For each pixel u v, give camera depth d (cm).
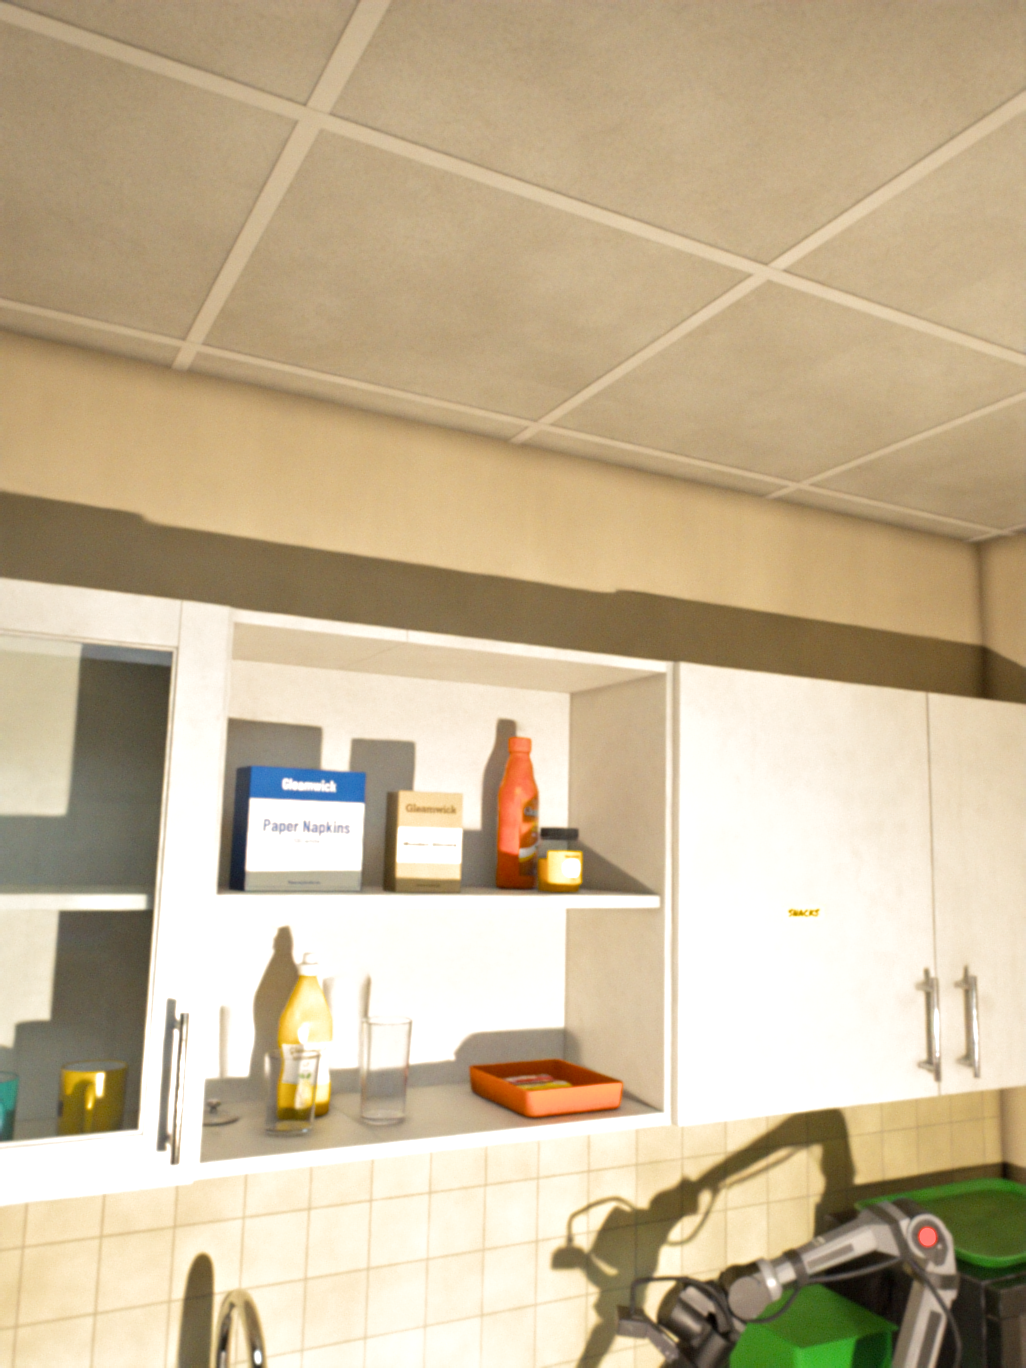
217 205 128.1
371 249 136.7
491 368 169.9
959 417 183.8
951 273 138.9
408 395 180.4
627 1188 192.5
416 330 157.9
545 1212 184.5
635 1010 171.2
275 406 180.0
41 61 105.0
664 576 213.5
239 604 173.2
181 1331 155.8
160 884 131.2
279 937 168.3
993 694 250.9
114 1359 151.4
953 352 160.6
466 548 193.6
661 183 121.7
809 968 176.0
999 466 206.7
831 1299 186.8
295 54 103.2
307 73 105.7
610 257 137.2
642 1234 192.8
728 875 170.6
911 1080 183.5
